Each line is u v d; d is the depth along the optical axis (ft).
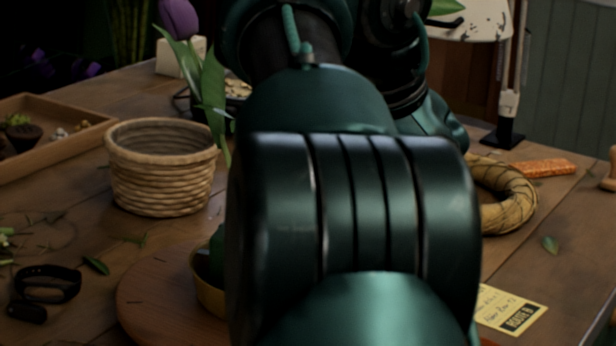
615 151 5.424
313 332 1.333
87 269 4.140
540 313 4.107
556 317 4.092
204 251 3.821
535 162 5.659
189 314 3.651
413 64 2.488
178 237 4.501
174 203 4.635
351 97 1.671
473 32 3.818
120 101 6.181
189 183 4.625
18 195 4.758
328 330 1.329
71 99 6.144
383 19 2.359
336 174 1.416
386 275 1.365
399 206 1.404
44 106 5.773
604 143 13.283
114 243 4.386
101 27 15.260
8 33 15.613
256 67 1.934
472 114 14.407
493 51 13.978
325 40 1.957
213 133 3.668
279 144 1.452
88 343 3.605
